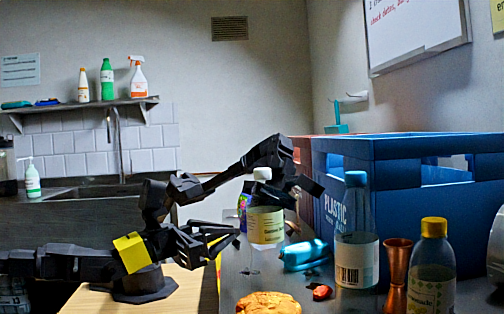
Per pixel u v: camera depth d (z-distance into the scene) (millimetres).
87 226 1658
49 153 2187
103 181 2231
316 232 946
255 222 611
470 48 766
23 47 2120
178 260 543
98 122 2208
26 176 1776
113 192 2158
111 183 2237
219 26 2239
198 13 2229
